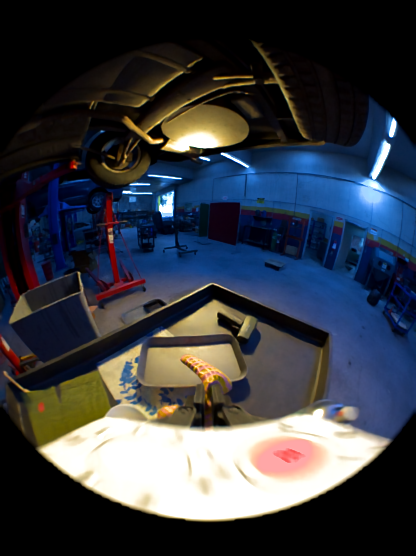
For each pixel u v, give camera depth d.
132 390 0.202
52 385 0.111
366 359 0.801
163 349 0.308
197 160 1.169
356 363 0.822
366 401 0.353
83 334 0.494
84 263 2.447
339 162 2.347
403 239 1.317
